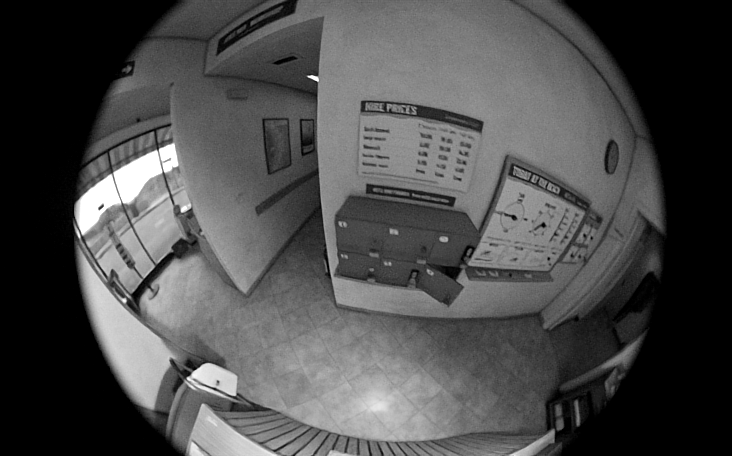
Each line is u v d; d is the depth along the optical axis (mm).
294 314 1571
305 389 910
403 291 1366
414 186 845
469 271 1021
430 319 1605
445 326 1541
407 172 798
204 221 989
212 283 1613
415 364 1197
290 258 2303
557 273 962
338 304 1697
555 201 635
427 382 1024
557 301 1113
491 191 760
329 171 877
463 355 1213
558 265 909
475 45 349
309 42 608
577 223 632
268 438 225
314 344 1320
